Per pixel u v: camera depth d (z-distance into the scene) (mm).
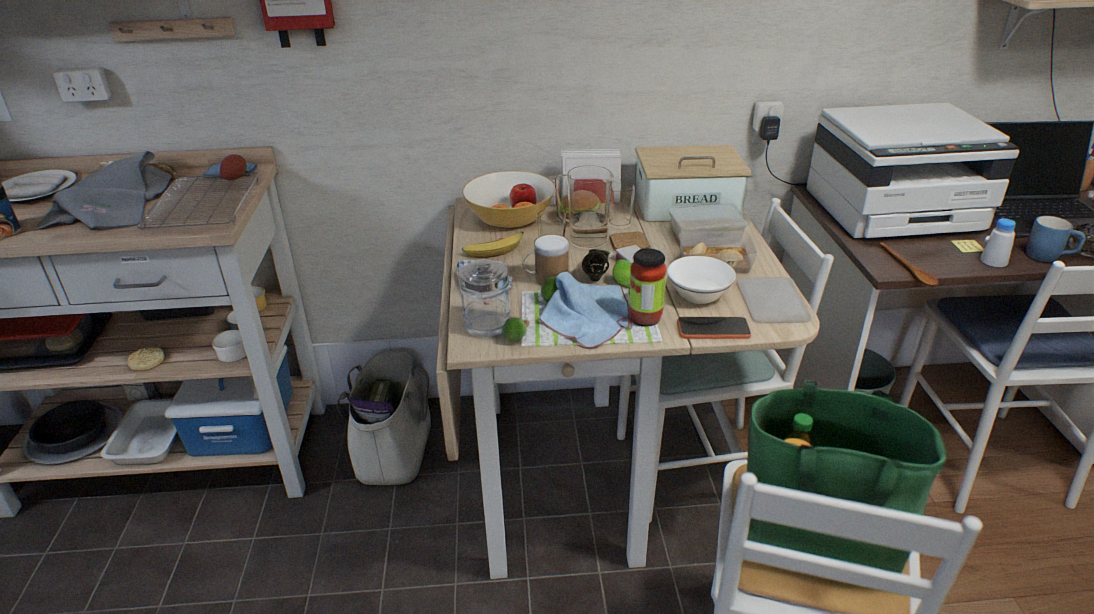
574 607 1884
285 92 1999
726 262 1758
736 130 2160
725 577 1314
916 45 2067
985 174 1874
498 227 2010
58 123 1993
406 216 2222
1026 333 1802
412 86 2018
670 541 2052
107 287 1792
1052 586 1903
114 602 1918
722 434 2406
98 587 1957
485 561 2008
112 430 2245
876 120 1970
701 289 1610
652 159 2026
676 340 1557
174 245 1724
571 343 1548
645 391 1656
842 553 1345
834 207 2023
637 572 1969
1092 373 1914
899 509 1279
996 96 2166
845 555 1346
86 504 2202
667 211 2002
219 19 1873
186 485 2261
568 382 2597
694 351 1544
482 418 1660
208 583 1963
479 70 2010
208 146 2060
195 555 2040
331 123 2054
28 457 2141
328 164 2116
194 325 2146
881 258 1851
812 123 2166
